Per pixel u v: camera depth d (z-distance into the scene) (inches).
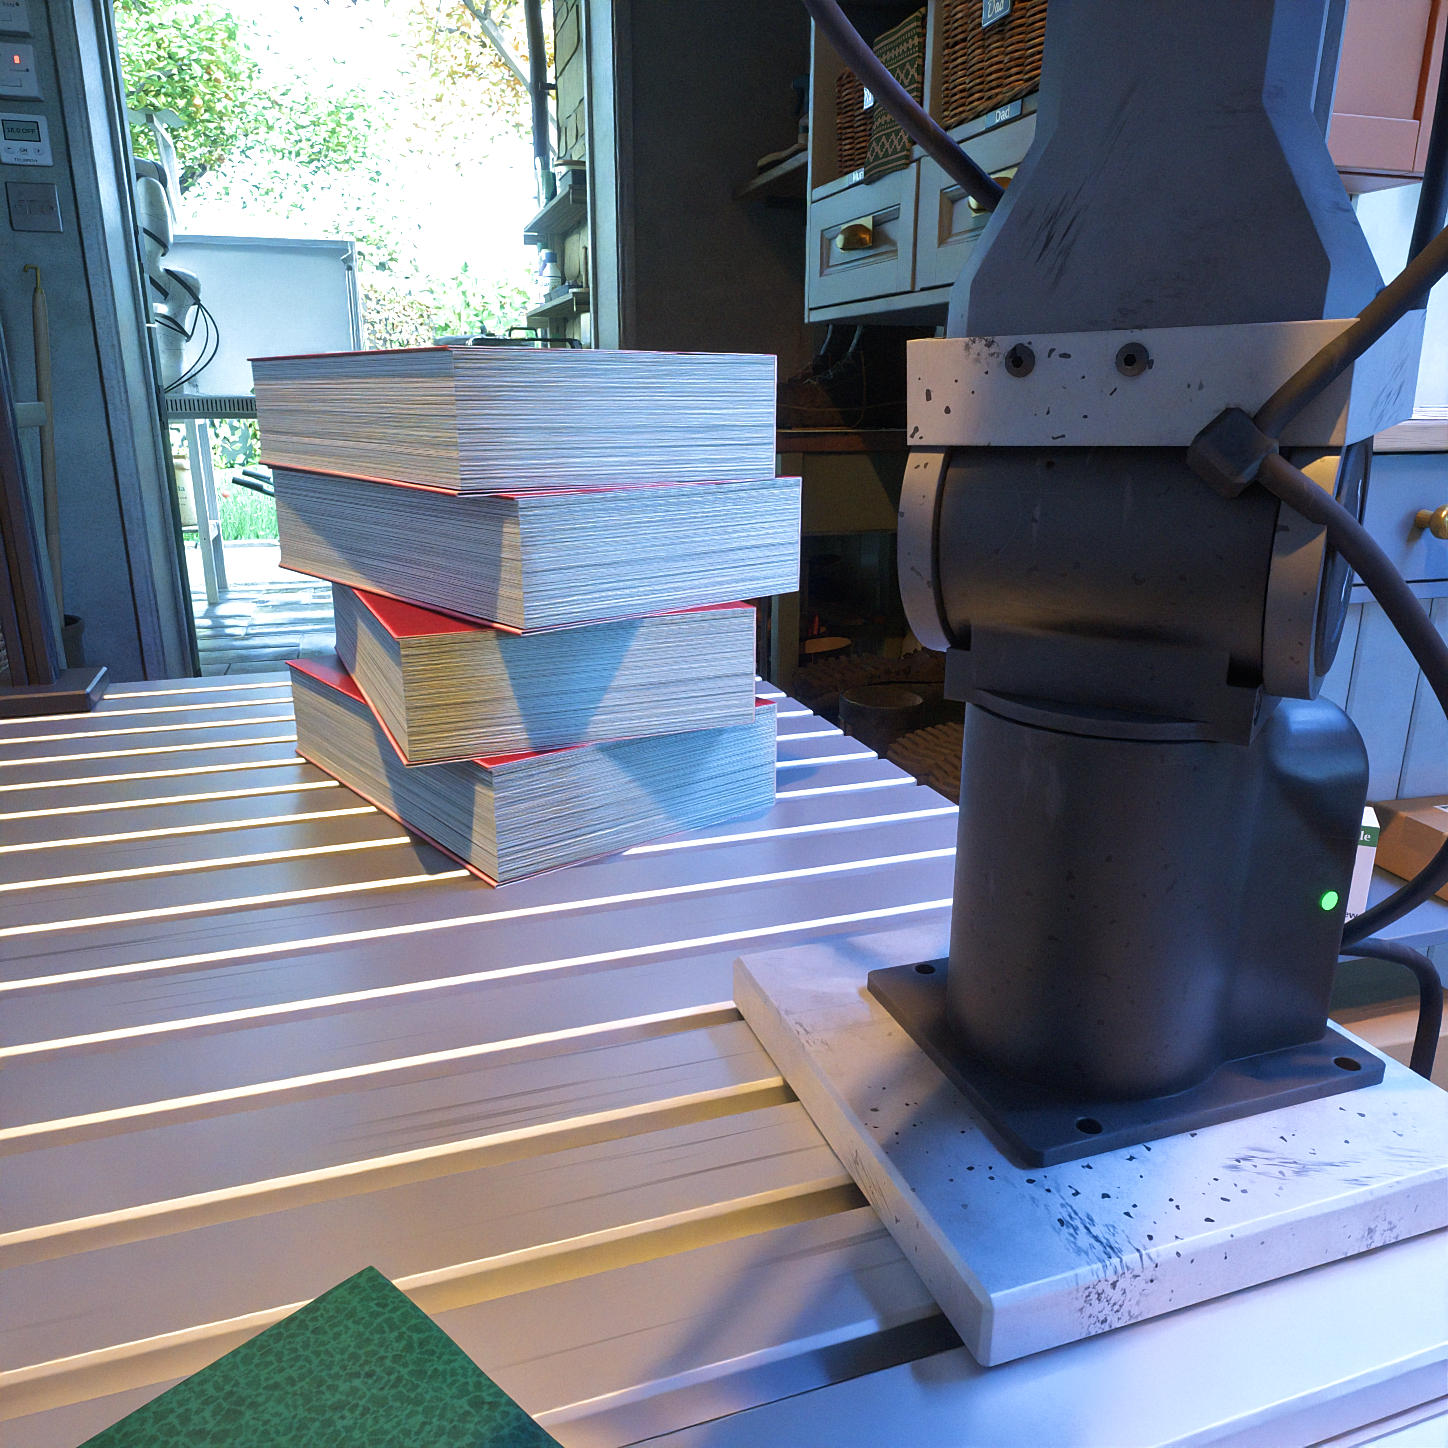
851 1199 9.88
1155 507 8.27
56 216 84.06
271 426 18.95
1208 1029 9.67
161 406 102.71
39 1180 9.74
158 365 102.67
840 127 63.10
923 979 11.55
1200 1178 8.87
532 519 14.19
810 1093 10.47
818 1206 9.77
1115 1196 8.67
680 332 100.38
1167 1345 8.09
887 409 73.10
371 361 15.26
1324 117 8.43
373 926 14.36
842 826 17.87
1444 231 7.12
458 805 16.04
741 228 99.52
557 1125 10.52
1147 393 8.14
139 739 21.99
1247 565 7.98
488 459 13.96
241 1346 6.93
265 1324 8.33
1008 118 45.27
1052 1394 7.69
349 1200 9.51
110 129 90.78
